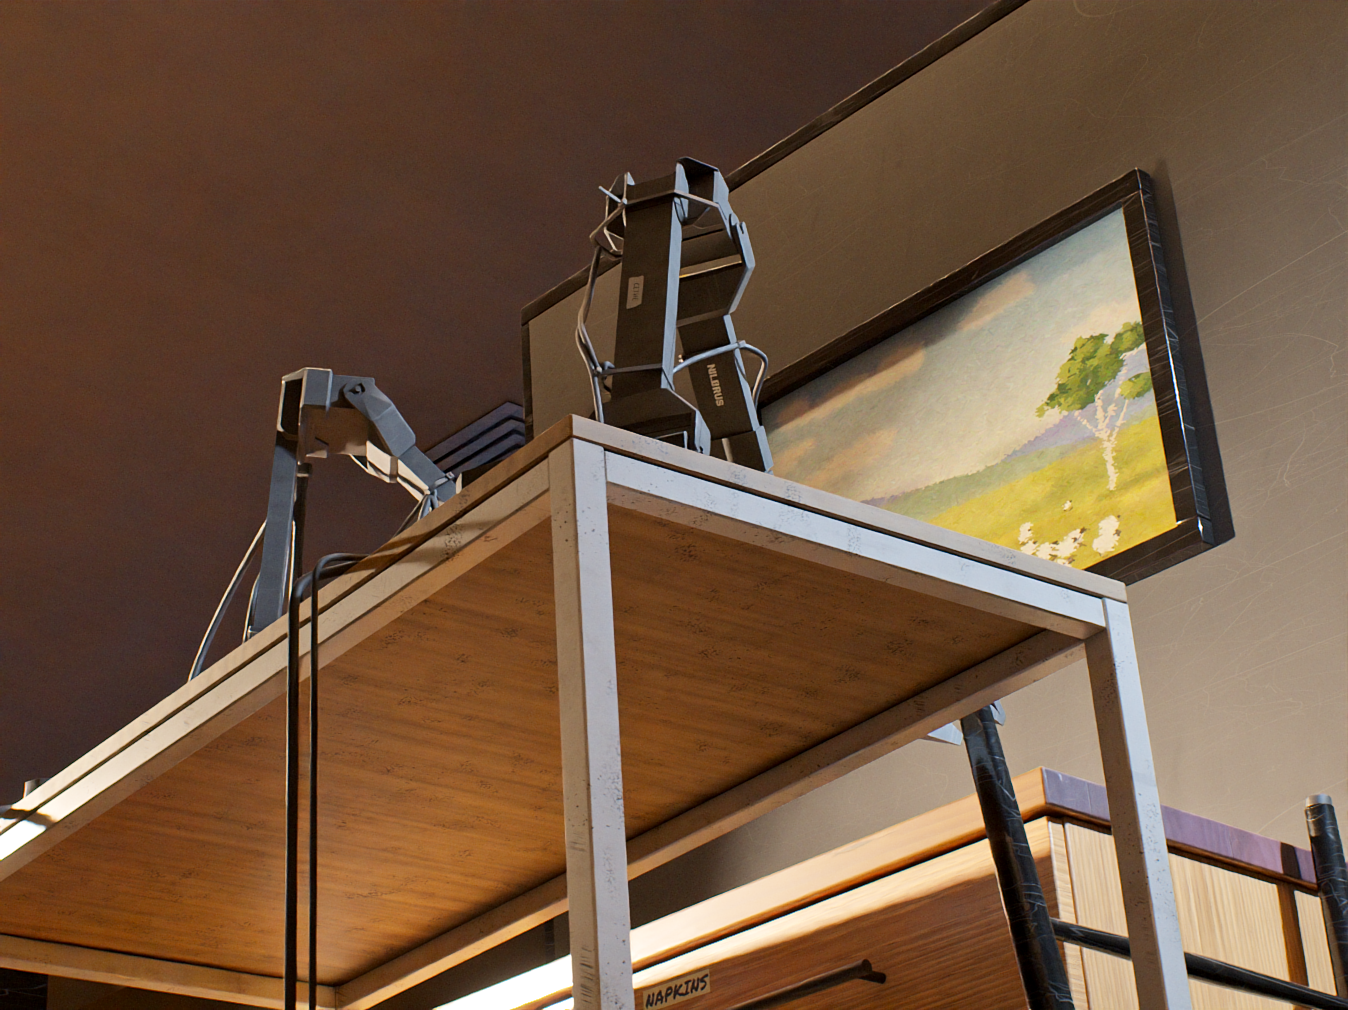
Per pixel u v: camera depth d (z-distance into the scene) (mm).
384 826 2119
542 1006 2477
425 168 5103
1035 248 2947
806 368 3175
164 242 5285
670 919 2359
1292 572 2580
